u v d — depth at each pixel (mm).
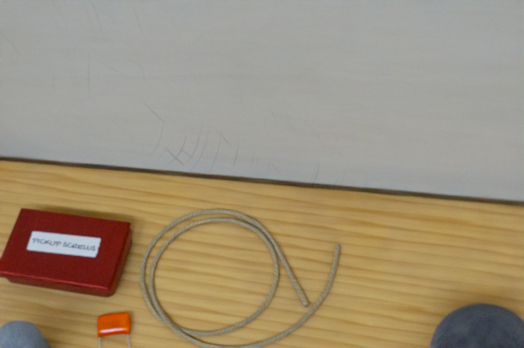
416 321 628
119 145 742
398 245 663
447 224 666
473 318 562
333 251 667
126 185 727
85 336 658
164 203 712
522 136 629
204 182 718
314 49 594
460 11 539
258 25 584
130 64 646
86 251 671
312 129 670
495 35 550
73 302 675
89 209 719
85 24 618
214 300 659
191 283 670
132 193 722
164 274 677
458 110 618
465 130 636
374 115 641
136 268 683
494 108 609
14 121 742
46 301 679
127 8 595
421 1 538
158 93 669
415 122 639
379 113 638
